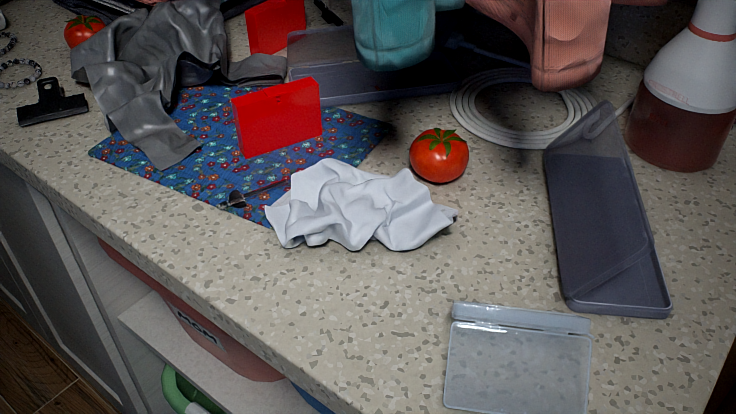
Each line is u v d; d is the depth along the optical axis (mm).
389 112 712
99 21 811
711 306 496
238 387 913
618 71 777
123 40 779
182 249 552
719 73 559
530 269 529
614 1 478
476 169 632
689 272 524
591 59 392
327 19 884
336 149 656
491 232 563
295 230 524
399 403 436
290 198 589
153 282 767
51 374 1511
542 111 710
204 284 521
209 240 560
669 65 582
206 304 516
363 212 531
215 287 518
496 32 859
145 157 650
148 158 641
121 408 1285
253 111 615
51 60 818
